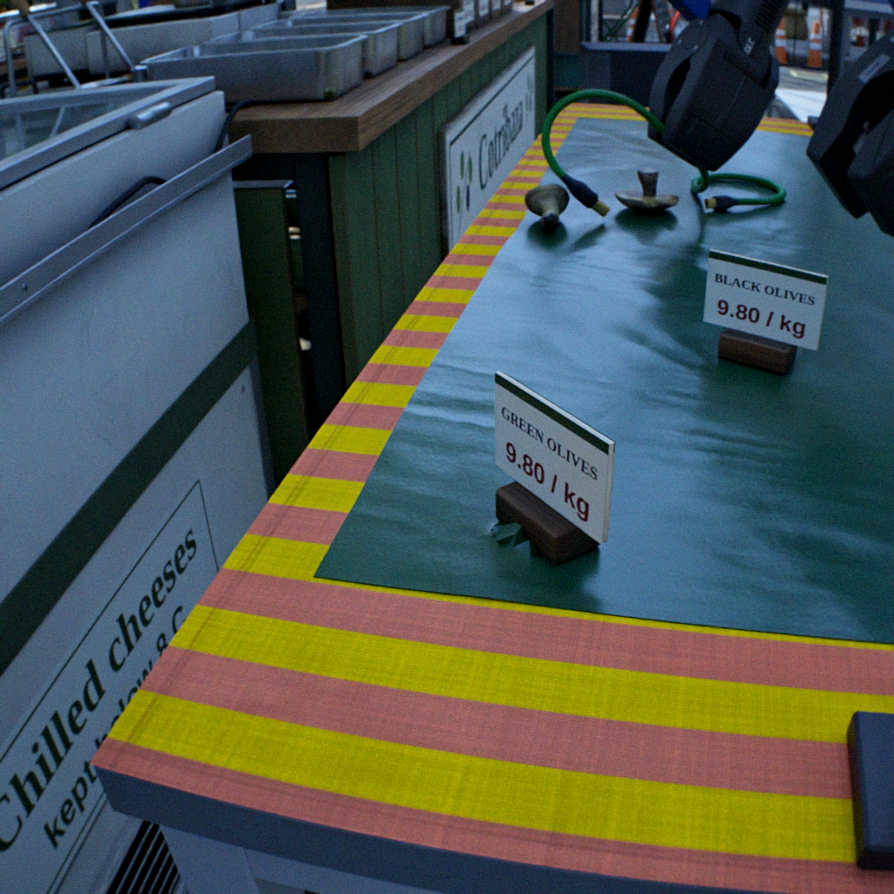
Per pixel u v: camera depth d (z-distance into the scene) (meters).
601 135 1.106
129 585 0.798
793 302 0.514
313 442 0.477
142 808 0.299
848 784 0.276
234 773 0.292
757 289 0.525
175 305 0.848
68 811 0.696
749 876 0.250
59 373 0.668
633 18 7.980
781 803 0.273
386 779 0.290
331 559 0.391
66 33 1.366
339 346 1.113
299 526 0.413
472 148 1.663
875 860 0.242
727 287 0.536
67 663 0.698
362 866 0.282
